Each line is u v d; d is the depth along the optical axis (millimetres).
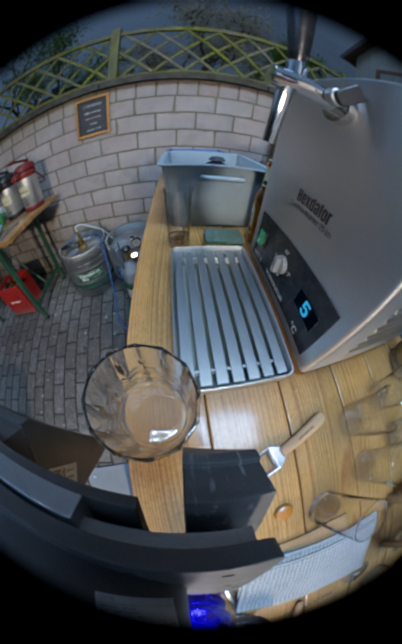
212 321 288
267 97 571
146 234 467
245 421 222
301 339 242
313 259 205
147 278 366
